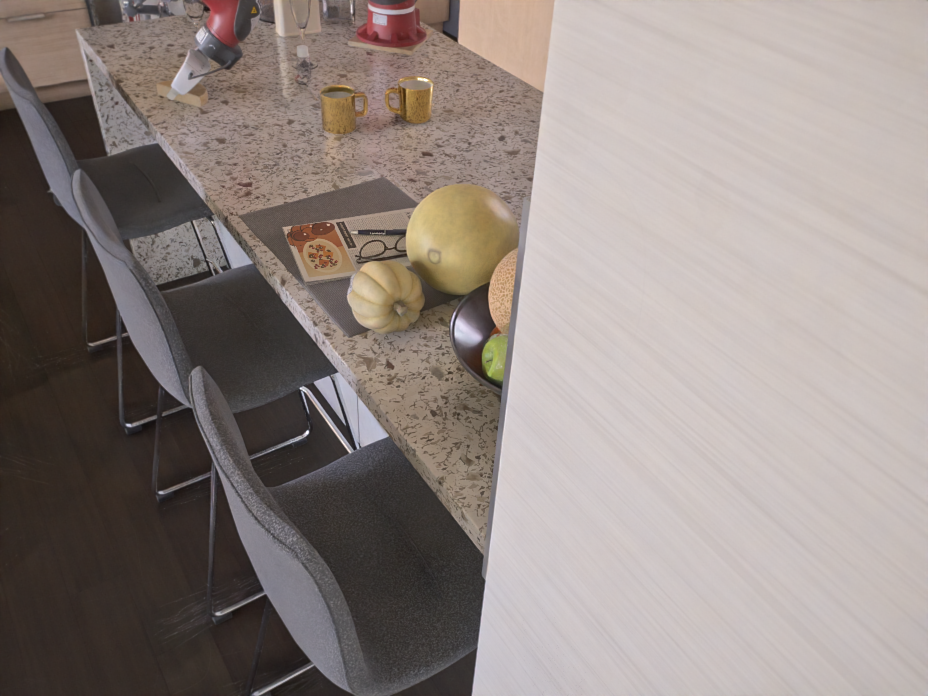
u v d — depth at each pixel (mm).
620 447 631
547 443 726
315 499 1368
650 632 683
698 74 449
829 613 499
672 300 527
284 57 2240
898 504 430
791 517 500
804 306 440
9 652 1813
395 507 1358
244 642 1861
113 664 1804
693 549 595
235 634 1875
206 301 1781
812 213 417
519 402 744
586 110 537
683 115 468
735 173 450
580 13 512
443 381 1238
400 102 1921
